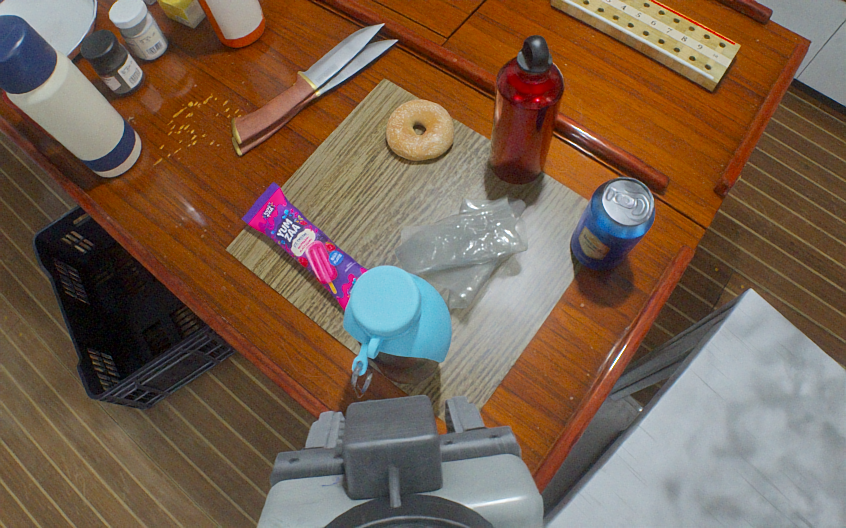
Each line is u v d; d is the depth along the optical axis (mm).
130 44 741
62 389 1365
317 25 779
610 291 615
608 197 524
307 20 784
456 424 241
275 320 627
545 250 634
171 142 723
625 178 528
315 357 609
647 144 678
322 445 230
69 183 677
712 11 752
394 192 672
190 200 689
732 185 622
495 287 622
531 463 556
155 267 626
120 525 1237
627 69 721
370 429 181
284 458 209
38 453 1308
